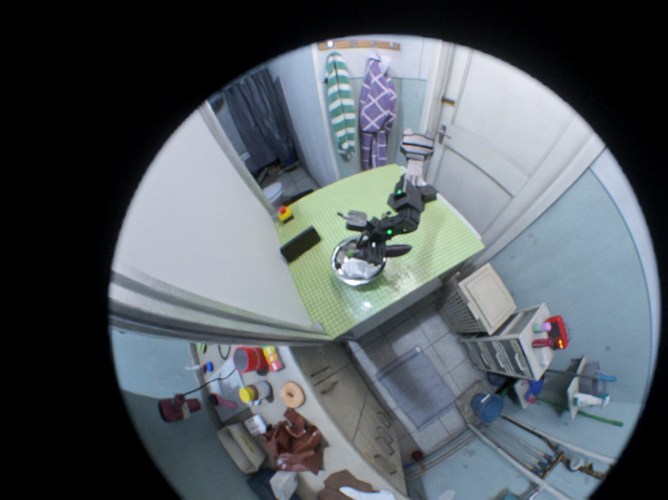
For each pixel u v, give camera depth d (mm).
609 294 209
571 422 368
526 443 529
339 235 662
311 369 530
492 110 221
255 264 336
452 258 648
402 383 1228
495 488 403
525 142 253
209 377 385
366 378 1241
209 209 161
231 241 243
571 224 297
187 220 98
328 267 629
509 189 537
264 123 731
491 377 1239
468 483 569
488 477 521
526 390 776
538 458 379
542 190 367
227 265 212
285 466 302
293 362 423
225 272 200
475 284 828
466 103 273
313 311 591
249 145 918
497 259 866
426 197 683
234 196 285
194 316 85
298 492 303
